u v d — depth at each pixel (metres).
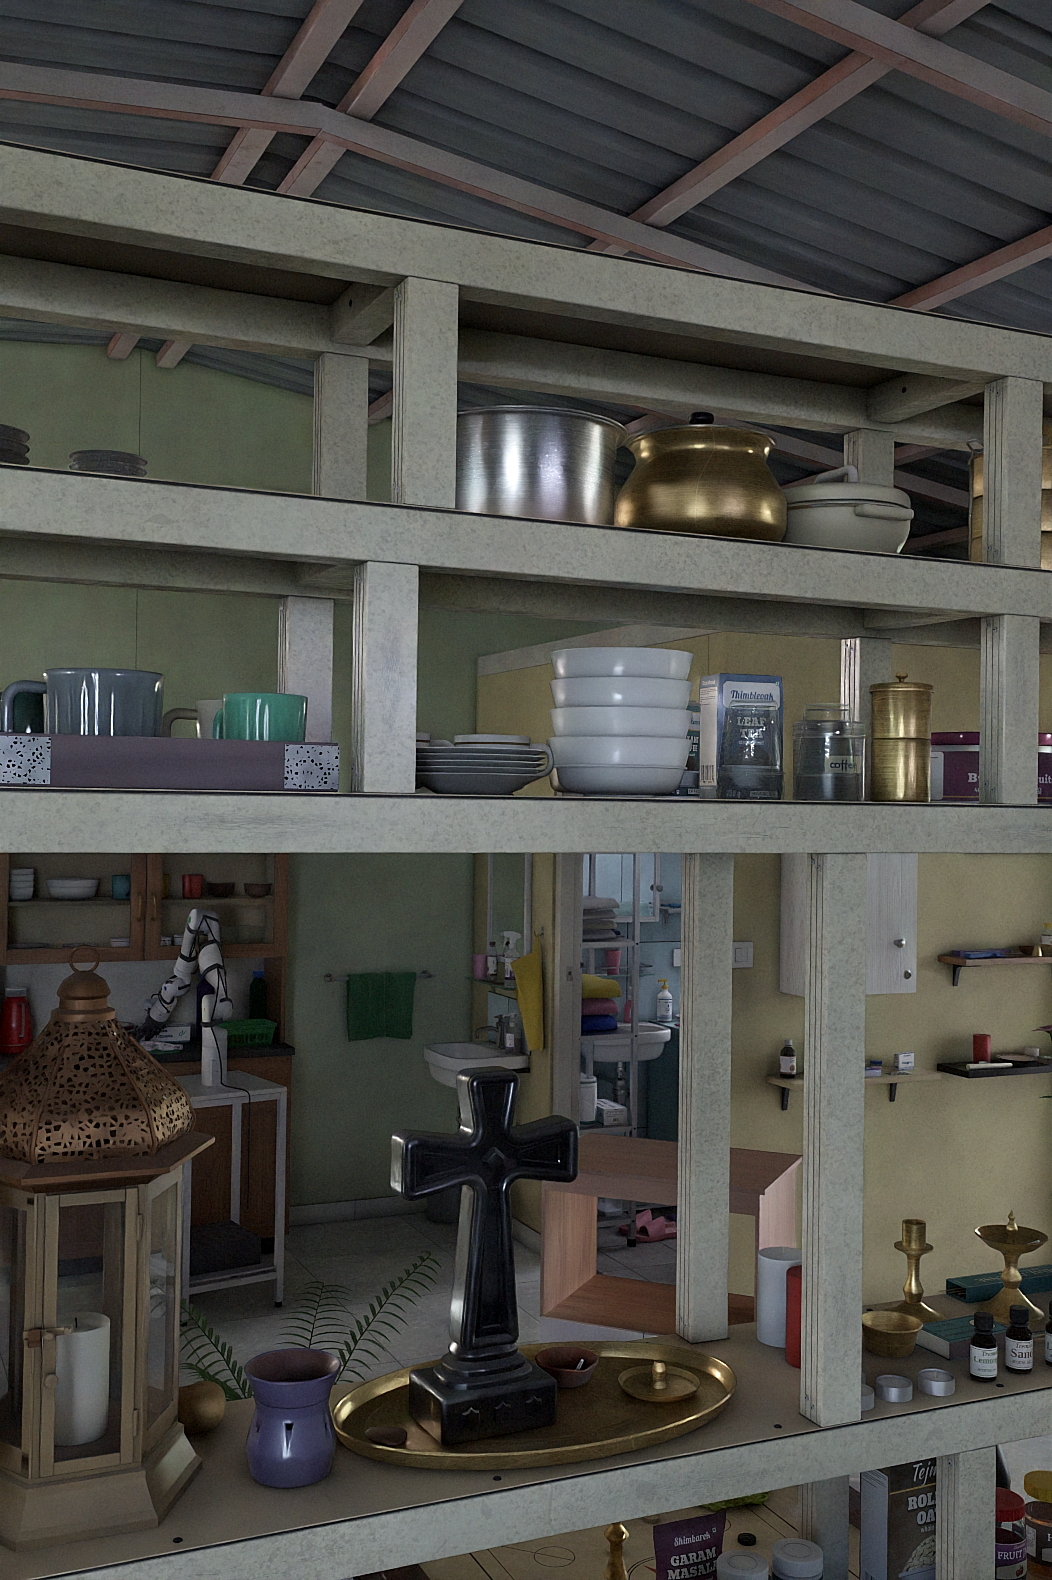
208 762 1.323
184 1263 5.376
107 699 1.305
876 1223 5.311
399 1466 1.461
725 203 4.352
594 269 1.461
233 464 6.568
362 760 1.368
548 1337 4.474
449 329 1.398
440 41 3.744
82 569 1.514
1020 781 1.678
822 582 1.570
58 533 1.255
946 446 2.001
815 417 1.879
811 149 3.986
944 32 3.321
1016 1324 1.731
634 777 1.515
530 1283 5.912
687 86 3.779
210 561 1.567
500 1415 1.517
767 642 5.130
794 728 1.840
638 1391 1.635
